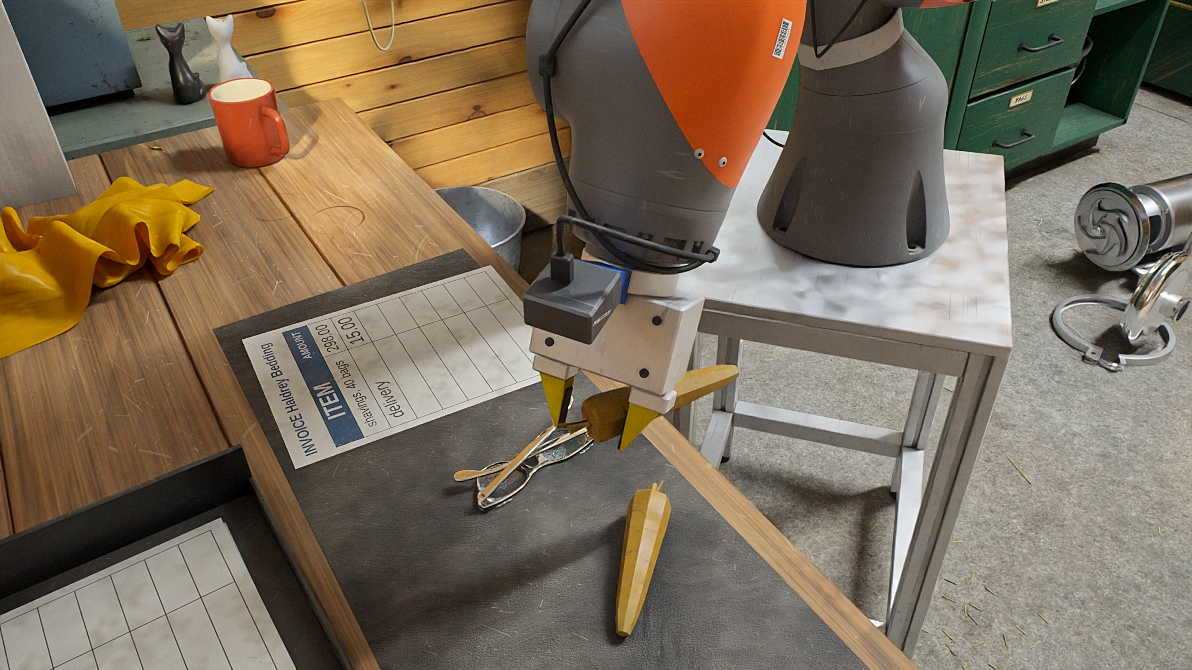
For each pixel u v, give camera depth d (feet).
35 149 3.715
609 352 1.966
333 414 2.775
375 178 3.943
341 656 2.048
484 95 7.312
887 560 5.373
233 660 2.102
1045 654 4.878
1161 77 10.173
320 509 2.481
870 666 2.083
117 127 4.465
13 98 3.585
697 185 1.804
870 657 2.101
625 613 2.143
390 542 2.387
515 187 7.925
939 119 3.543
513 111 7.526
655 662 2.099
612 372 1.972
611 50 1.723
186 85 4.611
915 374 6.663
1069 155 9.204
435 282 3.314
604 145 1.805
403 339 3.056
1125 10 8.660
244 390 2.871
